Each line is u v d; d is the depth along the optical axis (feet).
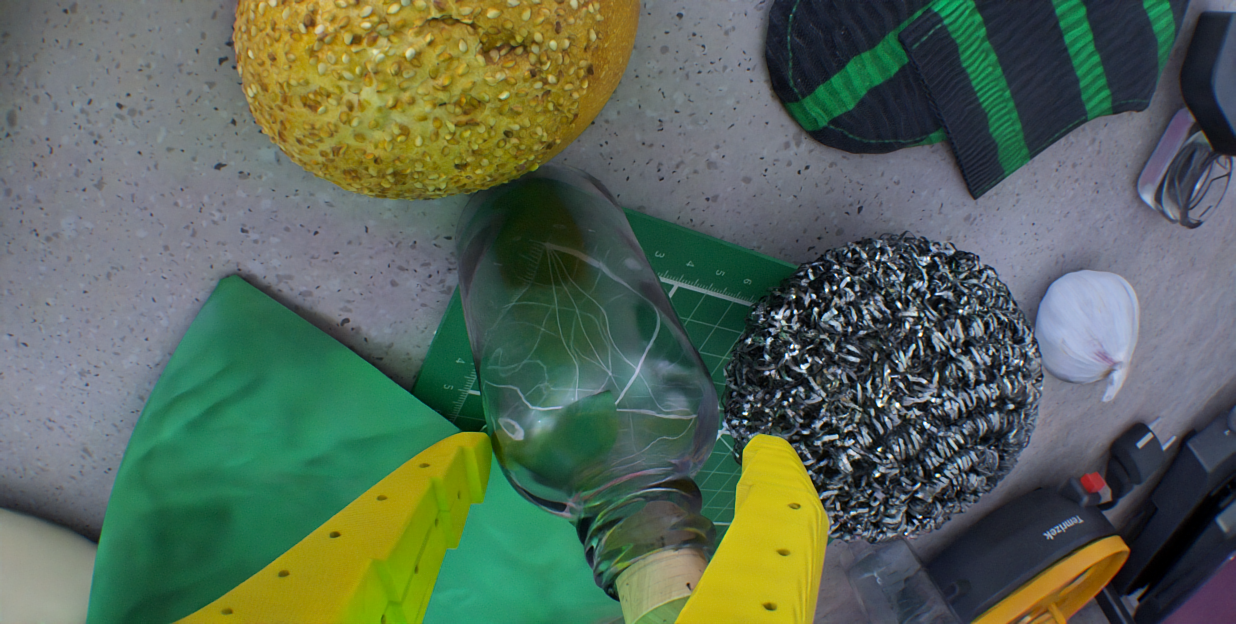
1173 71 0.658
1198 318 1.114
